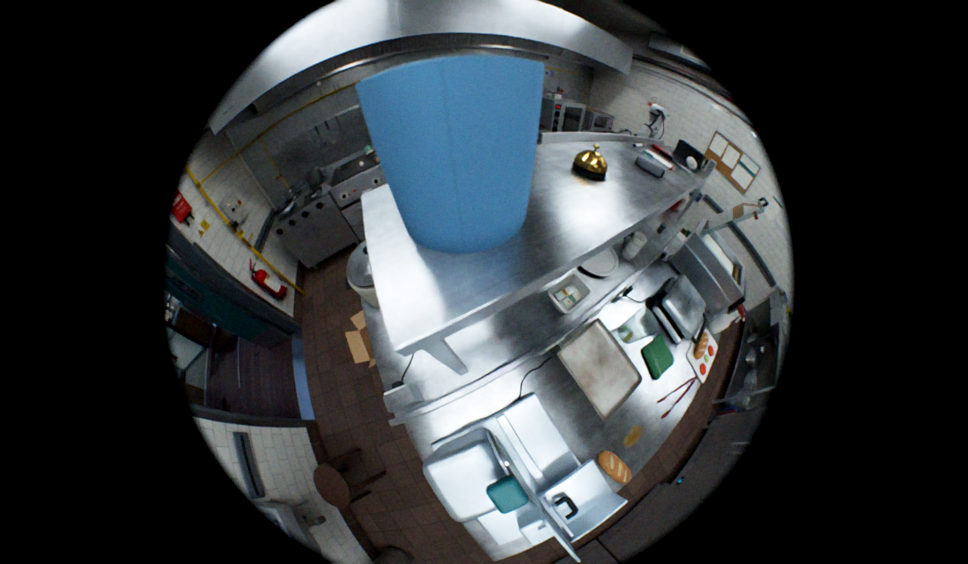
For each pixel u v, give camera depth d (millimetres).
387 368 647
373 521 697
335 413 1226
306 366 1436
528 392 591
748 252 1062
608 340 657
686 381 504
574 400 560
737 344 1141
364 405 1292
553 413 545
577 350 650
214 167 521
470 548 611
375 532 625
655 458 840
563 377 607
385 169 167
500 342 691
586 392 563
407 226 238
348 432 1149
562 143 456
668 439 901
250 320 1093
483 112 108
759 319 952
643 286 776
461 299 208
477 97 98
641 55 993
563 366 628
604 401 539
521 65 84
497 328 720
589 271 812
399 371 642
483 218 197
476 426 502
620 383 563
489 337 703
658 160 470
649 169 389
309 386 1331
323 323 1693
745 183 783
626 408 512
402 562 409
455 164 141
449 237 217
